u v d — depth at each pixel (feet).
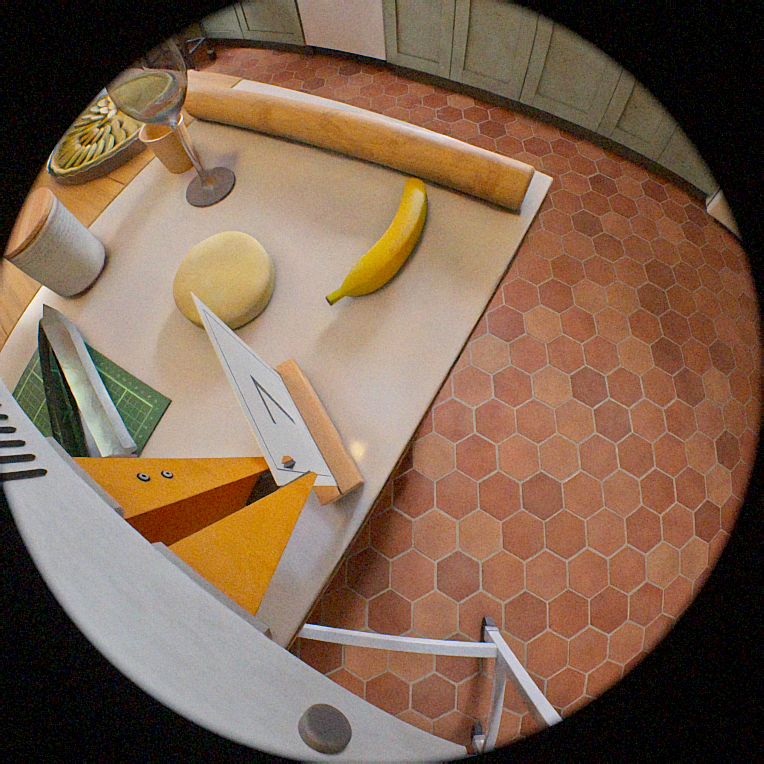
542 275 4.435
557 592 3.266
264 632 0.188
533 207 1.207
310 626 2.804
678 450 3.600
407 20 4.825
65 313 1.216
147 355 1.124
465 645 2.648
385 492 3.721
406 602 3.357
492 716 2.416
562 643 3.095
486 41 4.547
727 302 4.133
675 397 3.799
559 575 3.318
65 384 1.048
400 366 1.047
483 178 1.114
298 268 1.188
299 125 1.274
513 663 2.309
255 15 5.852
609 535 3.394
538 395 3.937
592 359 4.025
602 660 2.978
